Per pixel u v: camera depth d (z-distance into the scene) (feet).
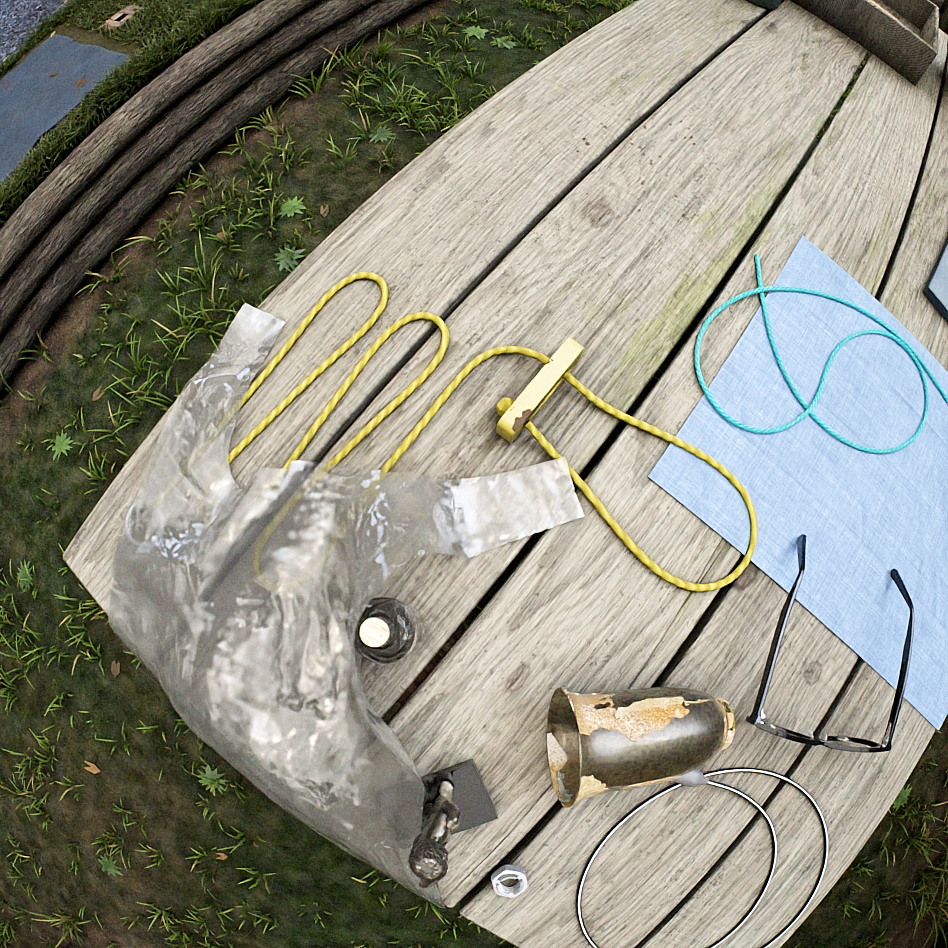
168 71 3.486
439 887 1.214
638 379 1.490
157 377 4.068
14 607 3.539
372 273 1.534
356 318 1.524
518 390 1.482
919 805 3.189
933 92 1.889
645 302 1.539
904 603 1.352
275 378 1.488
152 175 4.088
